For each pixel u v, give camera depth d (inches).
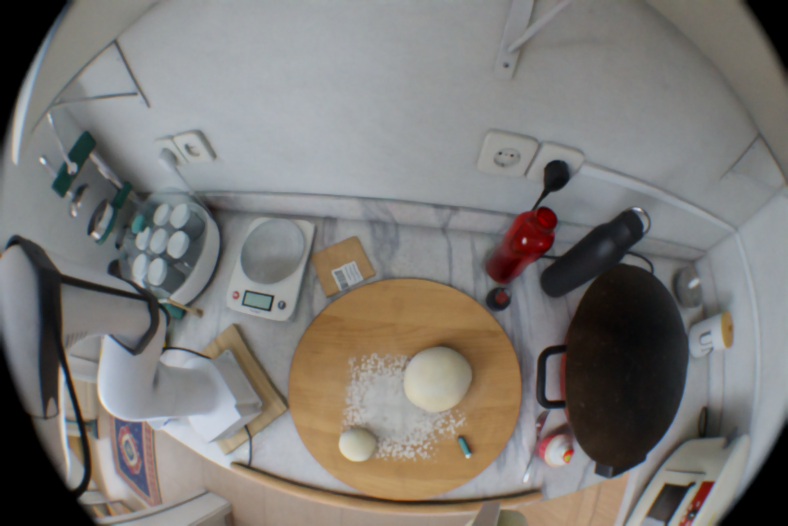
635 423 9.53
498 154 13.90
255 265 17.98
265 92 10.95
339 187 18.44
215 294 17.84
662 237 18.50
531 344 17.17
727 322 11.01
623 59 6.71
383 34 8.40
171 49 6.90
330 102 11.81
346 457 12.74
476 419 14.22
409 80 10.49
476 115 11.88
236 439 12.31
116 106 8.57
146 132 11.92
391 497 11.43
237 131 13.35
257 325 17.05
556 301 18.72
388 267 19.69
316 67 9.87
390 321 17.22
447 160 15.12
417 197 18.79
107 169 12.44
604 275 15.61
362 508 10.70
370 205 19.30
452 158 14.91
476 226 20.52
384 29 8.18
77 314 2.07
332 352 16.05
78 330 2.02
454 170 15.84
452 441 13.52
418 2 6.97
